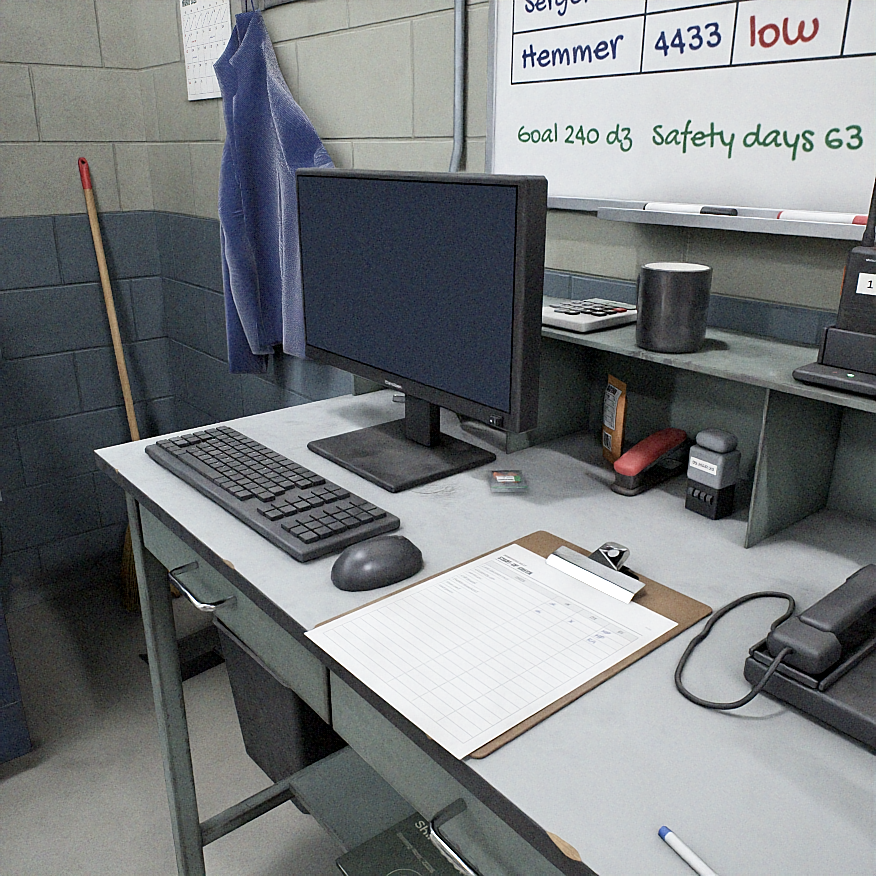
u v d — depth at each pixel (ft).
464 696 2.184
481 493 3.495
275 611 2.671
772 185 3.230
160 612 4.250
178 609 8.589
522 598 2.661
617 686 2.245
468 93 4.513
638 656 2.358
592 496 3.463
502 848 2.110
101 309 8.318
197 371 8.402
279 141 5.392
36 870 5.494
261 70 5.881
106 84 7.802
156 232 8.464
